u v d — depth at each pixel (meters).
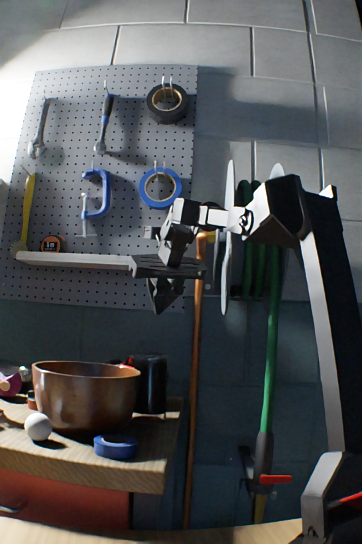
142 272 0.714
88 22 1.196
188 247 1.074
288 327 1.038
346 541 0.241
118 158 1.089
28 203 1.054
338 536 0.238
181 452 0.996
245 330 1.040
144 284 1.038
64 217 1.069
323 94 1.137
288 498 0.969
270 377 0.700
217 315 1.047
